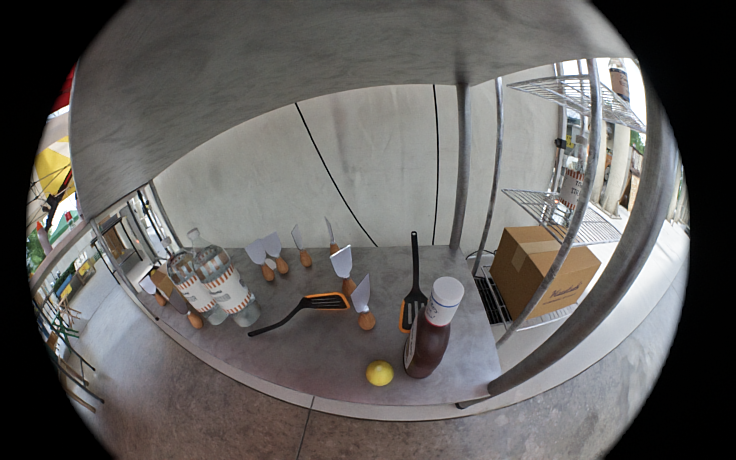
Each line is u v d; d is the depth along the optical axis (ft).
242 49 0.335
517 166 1.904
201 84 0.431
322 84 1.084
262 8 0.172
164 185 2.997
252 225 3.192
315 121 2.094
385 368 0.984
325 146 2.276
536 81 0.572
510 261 1.483
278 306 1.644
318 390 0.963
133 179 1.183
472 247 2.757
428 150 2.119
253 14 0.183
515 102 1.423
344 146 2.260
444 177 2.268
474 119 1.723
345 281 1.551
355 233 2.921
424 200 2.492
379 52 0.612
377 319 1.427
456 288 0.657
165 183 2.970
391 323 1.375
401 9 0.257
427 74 0.965
